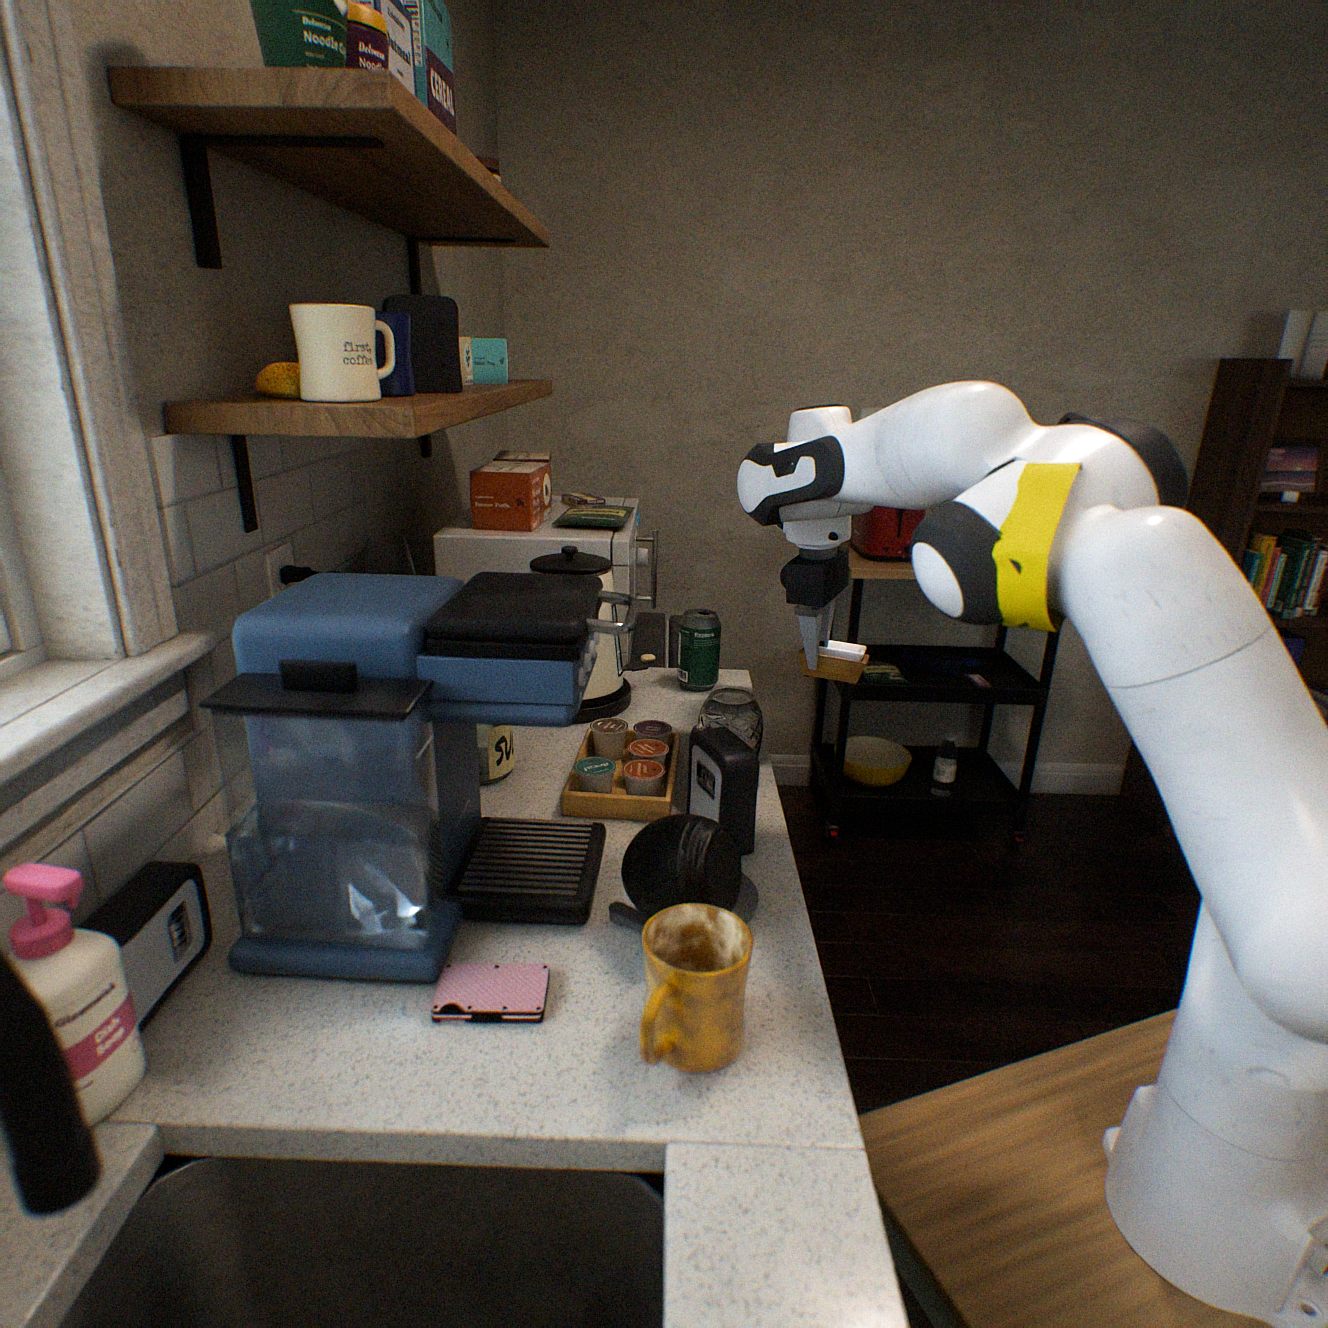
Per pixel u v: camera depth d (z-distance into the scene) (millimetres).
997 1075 865
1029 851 2604
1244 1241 642
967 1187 747
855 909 2312
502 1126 584
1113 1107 831
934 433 702
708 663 1326
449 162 938
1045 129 2299
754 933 784
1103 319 2456
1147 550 561
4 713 658
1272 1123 612
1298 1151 616
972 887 2420
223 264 933
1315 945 506
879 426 798
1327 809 538
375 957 700
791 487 924
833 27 2232
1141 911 2330
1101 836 2696
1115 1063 883
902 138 2314
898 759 2738
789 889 850
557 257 2436
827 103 2291
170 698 834
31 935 542
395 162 943
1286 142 2295
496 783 1046
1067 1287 669
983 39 2233
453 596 748
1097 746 2912
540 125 2325
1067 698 2856
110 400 735
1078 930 2246
